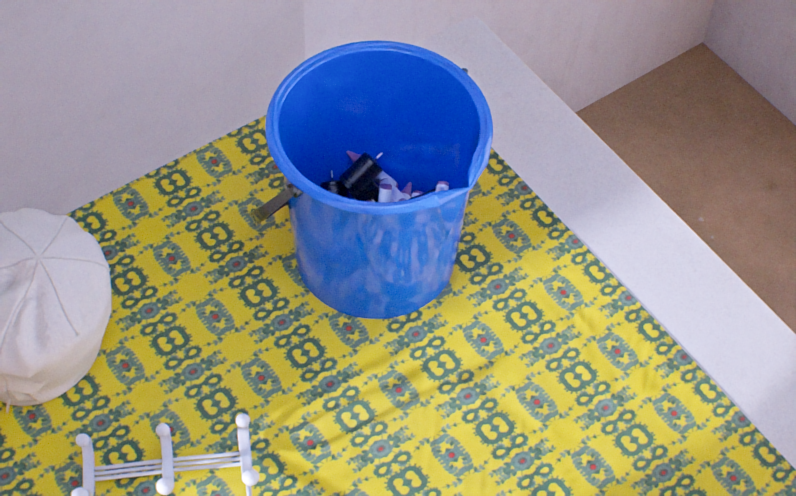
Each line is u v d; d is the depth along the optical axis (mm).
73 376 1850
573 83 3235
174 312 1946
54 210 2453
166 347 1914
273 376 1894
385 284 1880
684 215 3170
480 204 2070
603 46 3204
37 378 1781
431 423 1863
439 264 1903
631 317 1968
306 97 1878
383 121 1973
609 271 2011
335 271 1876
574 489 1815
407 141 1992
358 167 1970
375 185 2002
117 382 1880
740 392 1906
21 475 1797
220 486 1800
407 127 1973
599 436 1860
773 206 3194
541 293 1985
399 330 1943
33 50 2171
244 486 1801
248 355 1911
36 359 1741
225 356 1909
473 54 2241
